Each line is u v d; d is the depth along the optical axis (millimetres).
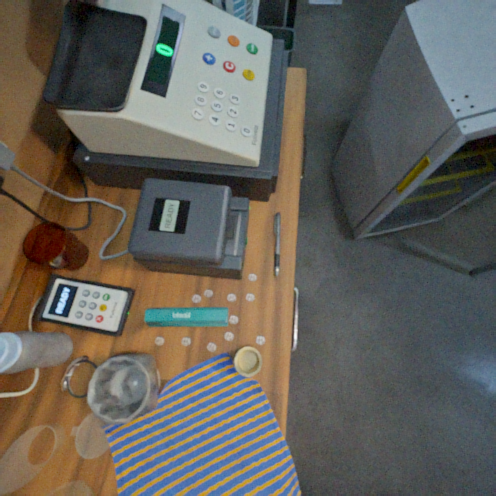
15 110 548
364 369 1381
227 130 521
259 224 625
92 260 604
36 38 597
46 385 532
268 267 595
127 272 595
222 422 508
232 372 533
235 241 514
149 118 474
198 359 542
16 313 544
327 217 1624
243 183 571
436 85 822
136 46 499
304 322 1450
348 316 1457
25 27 580
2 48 539
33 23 595
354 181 1430
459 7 886
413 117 931
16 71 554
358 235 1510
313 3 2149
